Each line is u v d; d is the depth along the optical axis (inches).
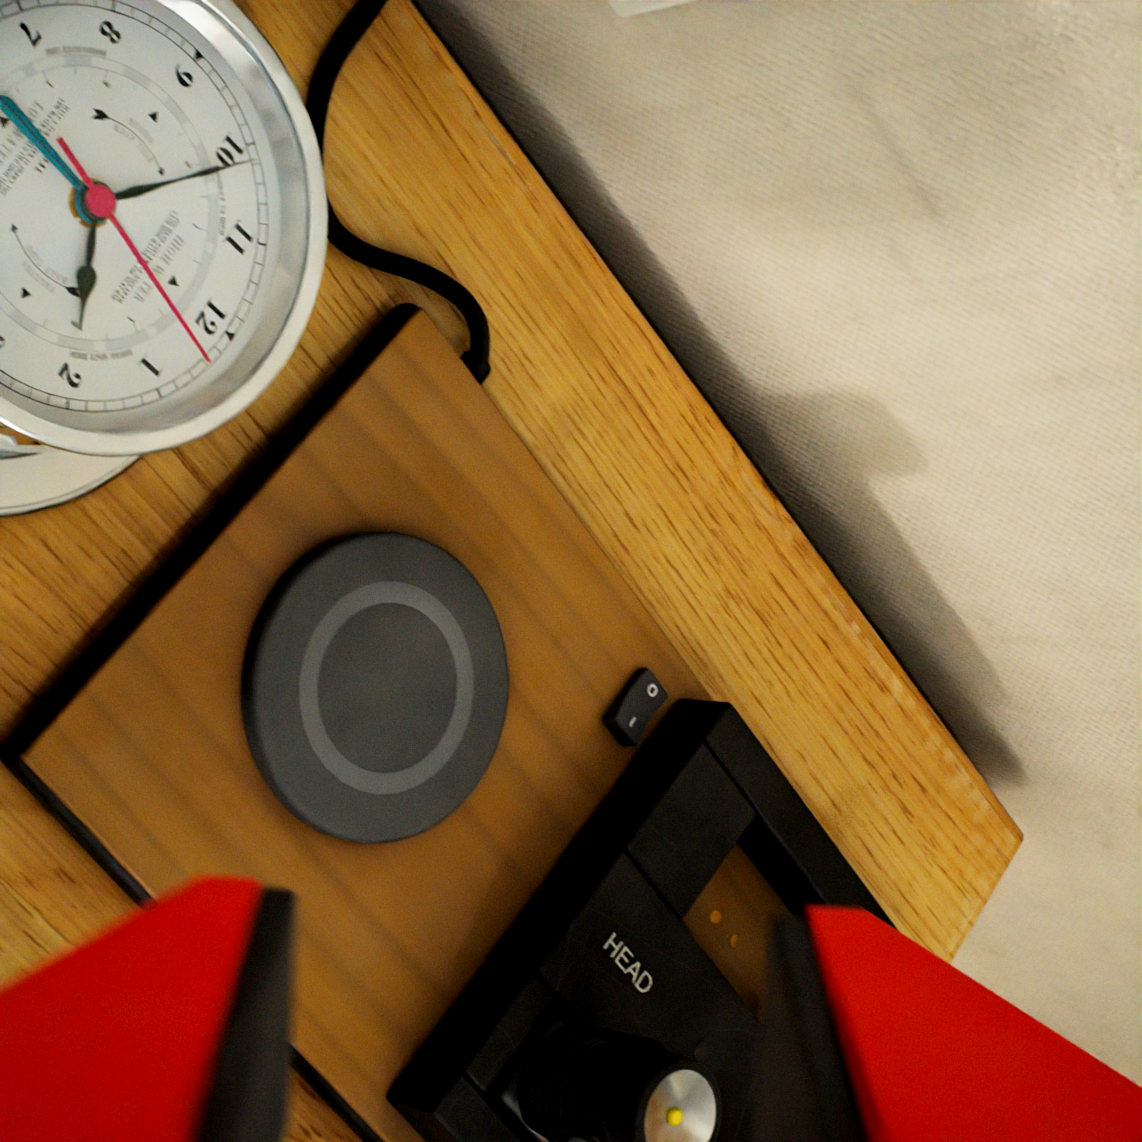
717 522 31.48
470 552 28.16
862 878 33.33
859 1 25.37
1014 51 24.66
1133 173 25.05
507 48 29.40
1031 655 33.29
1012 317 27.95
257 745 26.16
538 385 29.56
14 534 25.18
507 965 28.10
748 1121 29.85
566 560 29.07
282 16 27.14
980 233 27.14
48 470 25.13
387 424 27.38
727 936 30.86
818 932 5.02
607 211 30.86
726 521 31.59
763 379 31.80
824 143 27.45
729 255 30.12
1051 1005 41.50
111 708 25.23
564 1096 26.82
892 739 33.66
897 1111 4.15
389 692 27.13
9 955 25.22
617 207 30.67
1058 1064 4.39
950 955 34.51
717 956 30.76
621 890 28.47
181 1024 4.33
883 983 4.75
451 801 27.70
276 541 26.48
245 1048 4.39
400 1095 27.32
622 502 30.45
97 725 25.13
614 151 29.79
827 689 32.82
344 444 27.02
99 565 25.81
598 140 29.80
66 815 25.10
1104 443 28.79
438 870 27.95
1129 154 24.87
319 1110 27.71
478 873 28.32
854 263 28.83
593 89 29.07
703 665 31.37
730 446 31.61
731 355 31.79
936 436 30.60
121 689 25.30
